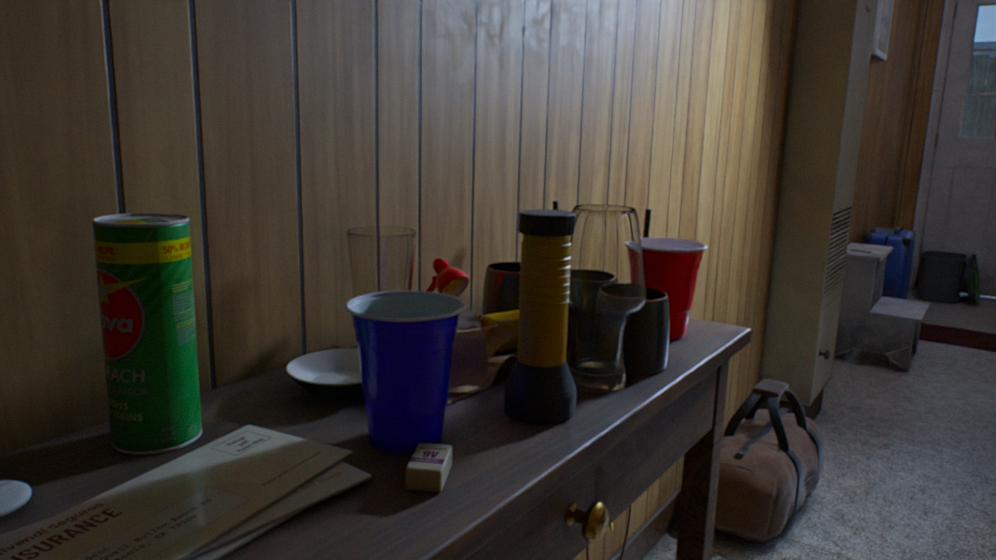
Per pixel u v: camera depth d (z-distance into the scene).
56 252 0.580
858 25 2.248
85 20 0.574
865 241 3.797
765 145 2.198
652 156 1.517
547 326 0.631
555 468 0.561
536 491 0.539
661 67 1.493
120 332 0.541
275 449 0.556
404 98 0.883
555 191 1.210
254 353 0.752
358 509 0.490
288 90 0.742
